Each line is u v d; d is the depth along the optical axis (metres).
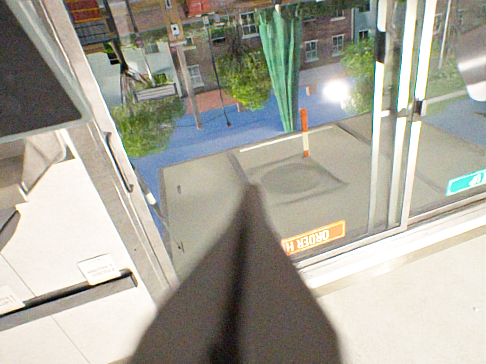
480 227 1.079
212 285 0.078
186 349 0.063
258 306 0.070
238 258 0.090
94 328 0.779
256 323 0.066
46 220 0.613
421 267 1.032
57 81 0.280
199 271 0.083
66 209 0.615
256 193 0.114
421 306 0.921
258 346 0.061
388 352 0.827
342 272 0.969
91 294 0.702
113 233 0.671
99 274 0.702
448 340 0.831
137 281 0.744
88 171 0.589
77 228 0.641
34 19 0.241
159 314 0.072
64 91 0.290
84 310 0.744
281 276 0.077
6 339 0.716
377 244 0.954
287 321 0.065
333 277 0.967
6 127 0.300
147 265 0.732
